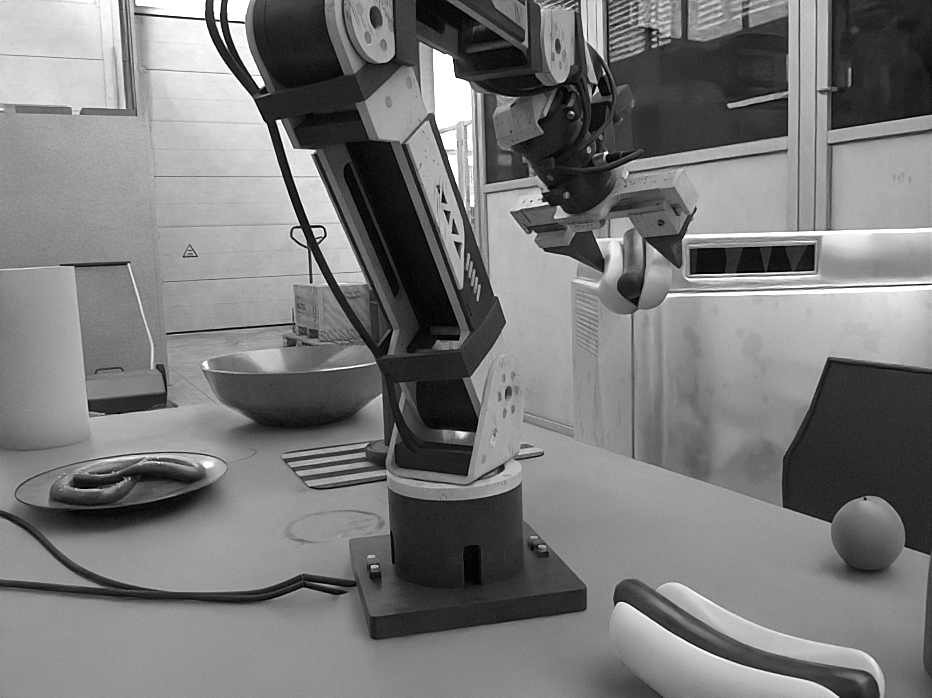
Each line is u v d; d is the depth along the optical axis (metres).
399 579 0.552
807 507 1.109
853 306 1.287
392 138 0.440
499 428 0.555
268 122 0.437
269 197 10.488
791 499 1.126
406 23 0.436
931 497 0.977
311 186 10.731
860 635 0.481
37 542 0.690
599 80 0.731
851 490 1.063
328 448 0.981
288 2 0.406
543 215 0.776
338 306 7.448
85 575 0.615
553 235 0.783
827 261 1.307
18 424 1.022
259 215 10.451
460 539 0.530
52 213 5.657
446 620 0.508
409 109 0.454
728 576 0.574
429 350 0.555
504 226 4.235
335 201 0.494
